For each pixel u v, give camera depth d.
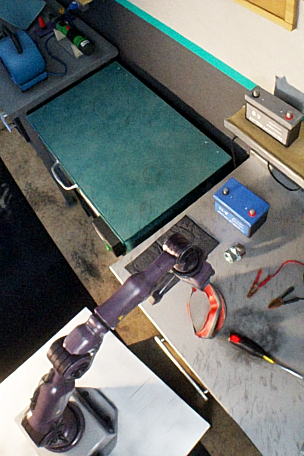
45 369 1.151
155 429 0.974
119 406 1.037
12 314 1.985
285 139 1.018
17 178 2.634
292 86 1.051
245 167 1.394
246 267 1.147
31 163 2.702
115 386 1.082
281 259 1.139
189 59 1.456
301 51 0.955
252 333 1.005
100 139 1.606
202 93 1.508
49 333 1.884
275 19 0.950
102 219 1.416
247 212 1.168
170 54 1.560
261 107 1.033
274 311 1.034
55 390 0.703
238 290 1.102
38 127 1.713
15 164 2.720
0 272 2.173
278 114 0.999
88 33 2.079
